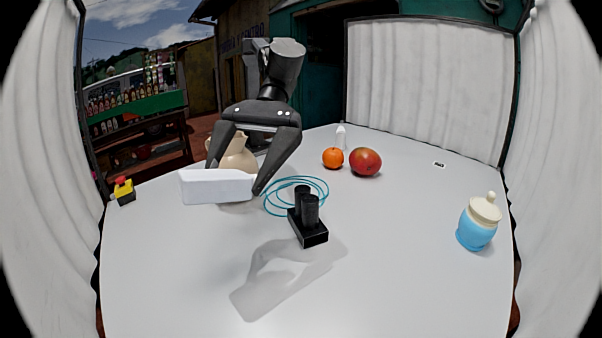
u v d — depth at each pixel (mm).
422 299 240
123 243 320
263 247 362
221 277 293
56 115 166
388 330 206
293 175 625
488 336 136
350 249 355
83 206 272
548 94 190
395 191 532
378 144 897
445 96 788
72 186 234
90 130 1426
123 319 167
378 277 293
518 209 345
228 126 284
